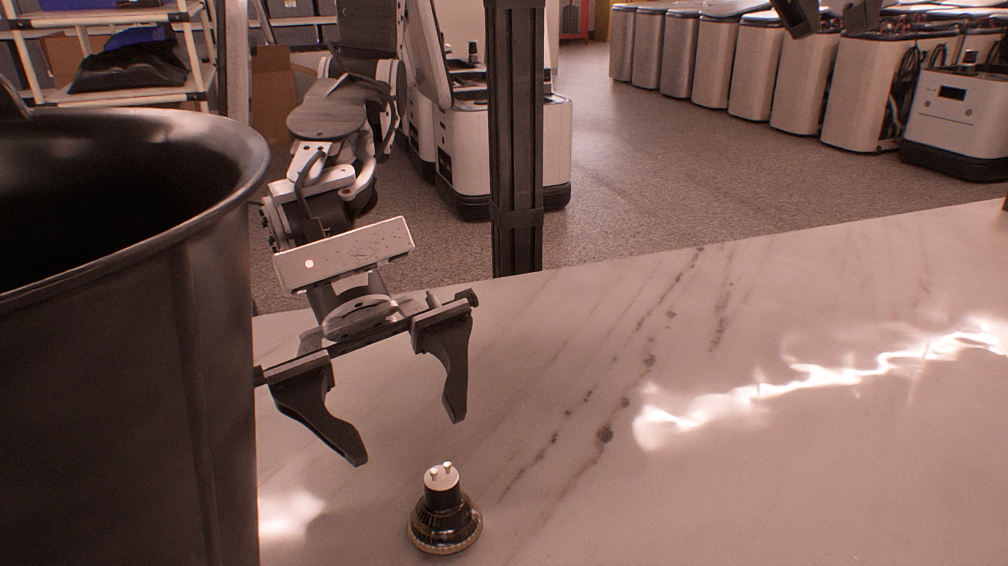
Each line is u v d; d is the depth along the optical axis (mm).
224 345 253
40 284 158
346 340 461
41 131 361
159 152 350
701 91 5250
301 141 519
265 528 429
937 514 427
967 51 3348
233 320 259
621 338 635
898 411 524
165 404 221
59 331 176
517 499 447
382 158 626
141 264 192
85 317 182
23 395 174
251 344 297
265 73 4341
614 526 424
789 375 572
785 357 598
